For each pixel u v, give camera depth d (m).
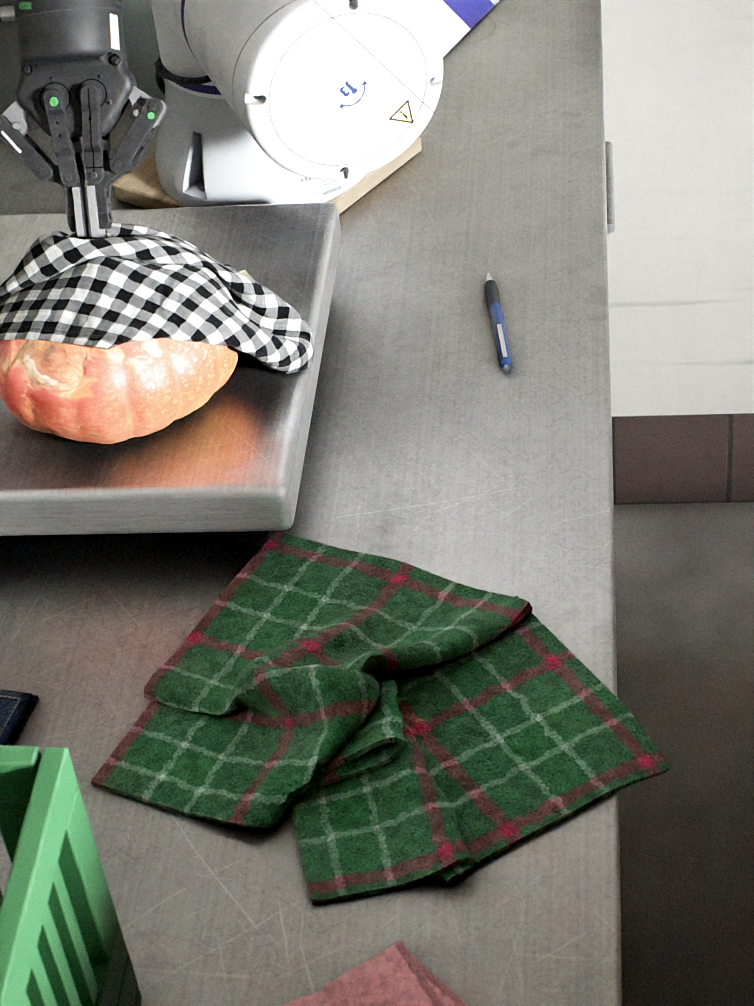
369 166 1.515
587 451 1.461
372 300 1.637
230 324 1.377
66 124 1.376
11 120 1.391
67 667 1.331
